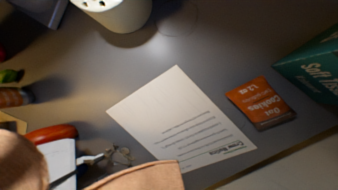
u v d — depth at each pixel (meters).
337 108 0.131
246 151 0.163
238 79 0.140
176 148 0.181
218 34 0.130
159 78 0.154
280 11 0.116
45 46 0.170
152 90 0.160
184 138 0.173
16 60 0.186
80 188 0.253
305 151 0.173
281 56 0.126
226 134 0.161
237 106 0.149
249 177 0.200
